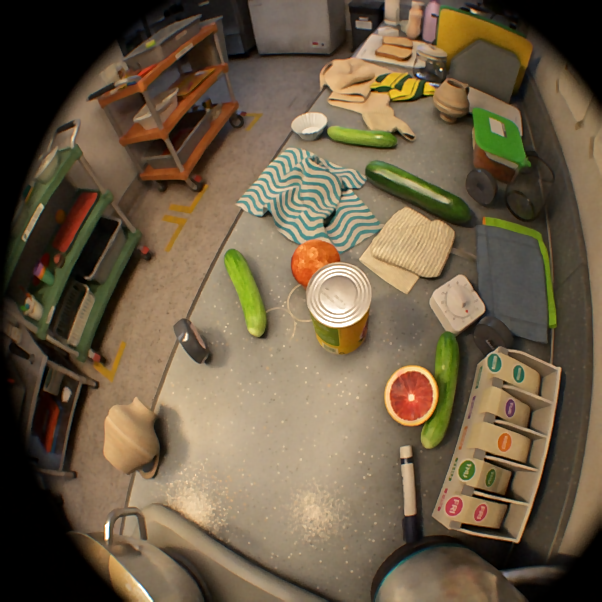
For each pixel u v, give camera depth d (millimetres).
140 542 232
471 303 414
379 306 451
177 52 1095
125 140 1352
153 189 1897
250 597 274
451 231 469
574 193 411
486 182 467
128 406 348
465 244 483
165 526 310
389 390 385
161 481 368
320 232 475
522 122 635
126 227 1493
